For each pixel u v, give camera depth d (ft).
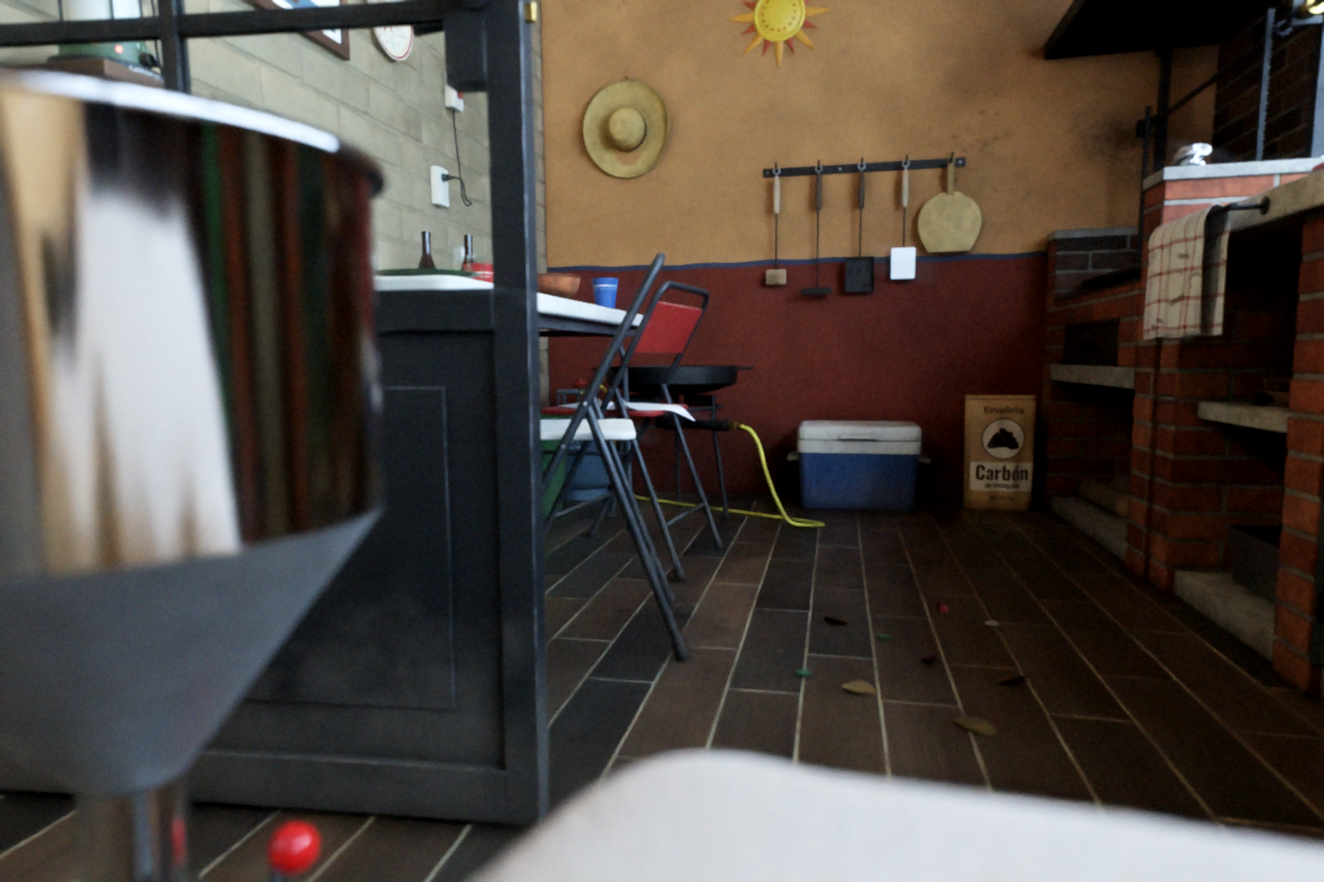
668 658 5.509
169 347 1.095
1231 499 6.787
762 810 0.731
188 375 1.112
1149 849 0.659
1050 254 10.719
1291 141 8.561
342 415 1.331
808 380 11.697
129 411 1.073
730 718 4.591
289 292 1.219
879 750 4.216
